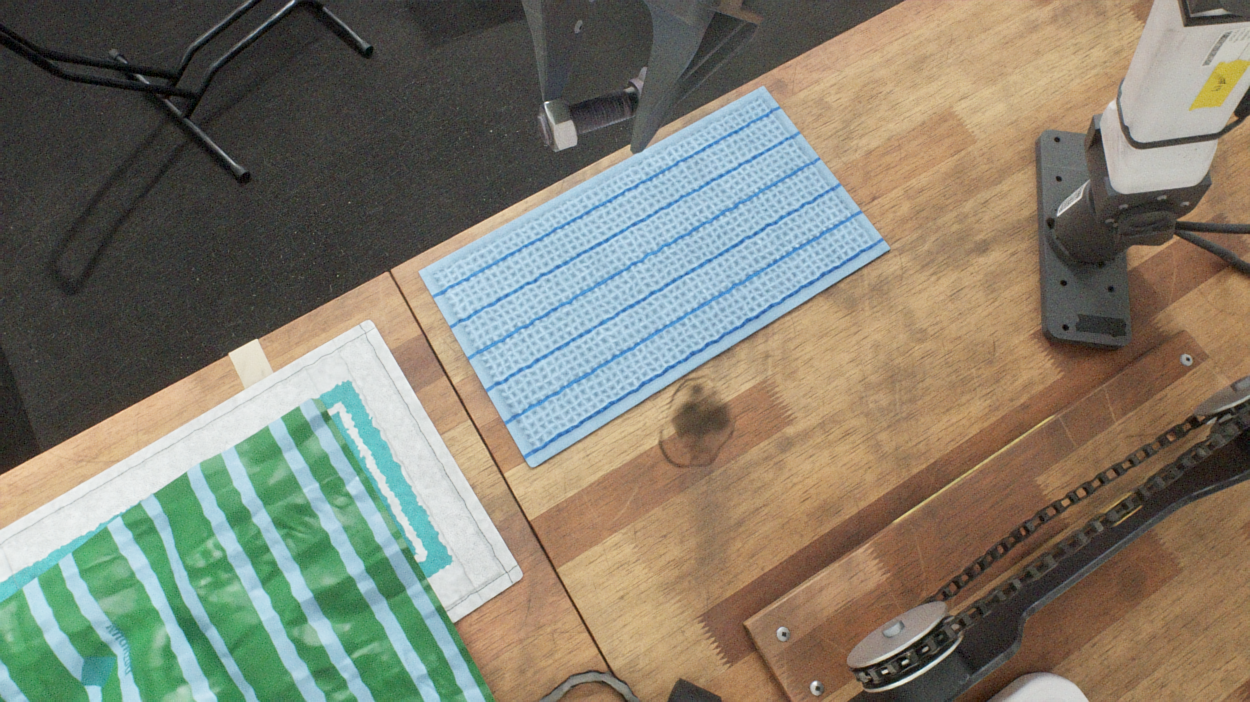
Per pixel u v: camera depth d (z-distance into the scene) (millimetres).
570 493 607
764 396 634
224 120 1654
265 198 1600
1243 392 520
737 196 685
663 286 658
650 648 574
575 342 642
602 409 625
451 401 628
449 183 1618
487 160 1635
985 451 623
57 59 1394
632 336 645
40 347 1496
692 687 543
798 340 649
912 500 610
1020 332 654
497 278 658
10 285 1533
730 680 568
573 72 1705
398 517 598
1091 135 571
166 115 1656
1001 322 656
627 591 586
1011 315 659
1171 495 546
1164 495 555
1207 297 667
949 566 578
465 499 603
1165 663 577
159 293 1534
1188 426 613
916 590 573
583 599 584
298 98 1673
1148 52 442
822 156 702
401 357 638
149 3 1742
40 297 1527
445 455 613
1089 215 617
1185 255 678
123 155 1625
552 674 568
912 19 749
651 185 687
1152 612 588
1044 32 747
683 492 609
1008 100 723
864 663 460
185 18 1731
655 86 316
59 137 1635
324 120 1658
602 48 1725
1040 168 693
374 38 1723
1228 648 581
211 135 1643
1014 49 741
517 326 645
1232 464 529
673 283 659
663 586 588
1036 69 734
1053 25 750
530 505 604
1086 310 650
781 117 710
